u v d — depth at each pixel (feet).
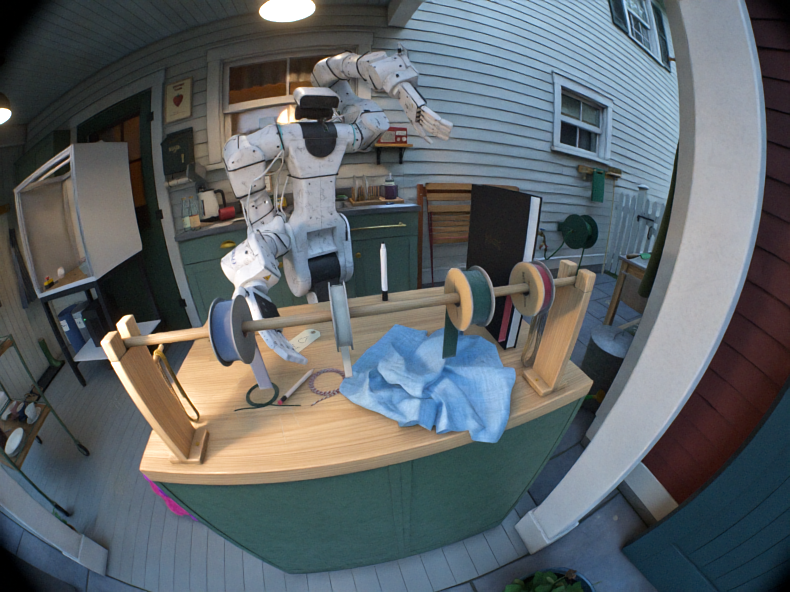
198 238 4.326
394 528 1.678
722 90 0.421
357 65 2.021
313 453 1.094
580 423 3.971
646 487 2.254
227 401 1.316
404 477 1.278
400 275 5.967
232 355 0.763
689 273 0.926
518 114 6.621
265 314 1.493
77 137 2.890
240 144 1.931
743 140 0.436
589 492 1.592
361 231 5.281
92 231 2.921
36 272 2.364
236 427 1.168
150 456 0.876
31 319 3.067
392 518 1.555
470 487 1.623
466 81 5.871
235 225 4.408
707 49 0.364
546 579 1.272
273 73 5.225
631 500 2.451
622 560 1.725
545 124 6.938
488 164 7.090
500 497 1.978
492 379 1.443
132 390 0.685
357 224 5.197
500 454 1.491
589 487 1.602
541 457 1.784
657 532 1.455
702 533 0.932
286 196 5.982
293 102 5.268
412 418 1.165
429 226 6.807
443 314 2.208
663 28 5.300
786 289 0.785
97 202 2.967
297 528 1.343
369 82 2.121
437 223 6.870
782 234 0.766
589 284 1.096
